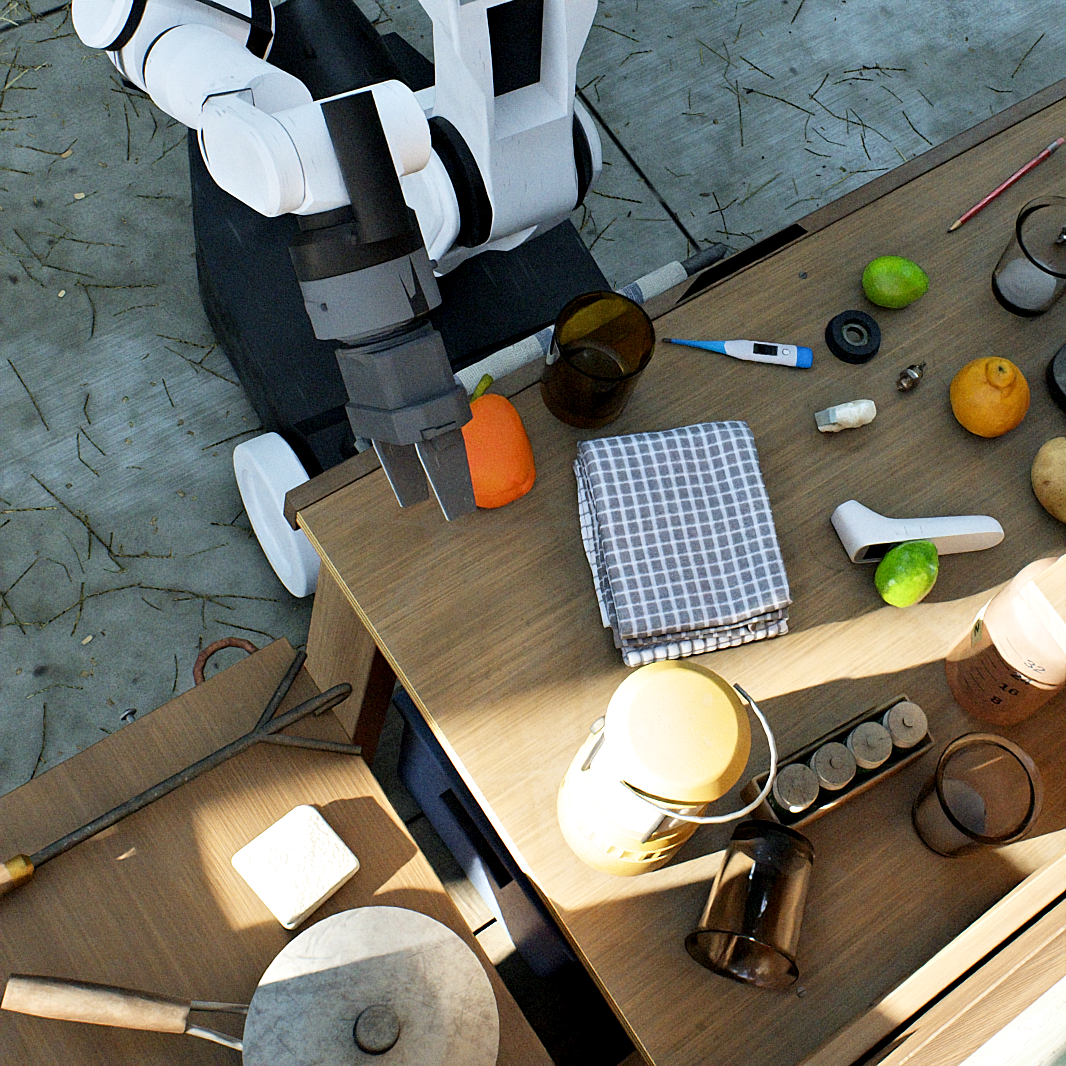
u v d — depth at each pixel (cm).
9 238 254.6
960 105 304.0
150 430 246.6
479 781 146.8
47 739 225.9
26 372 246.4
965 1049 100.1
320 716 152.4
